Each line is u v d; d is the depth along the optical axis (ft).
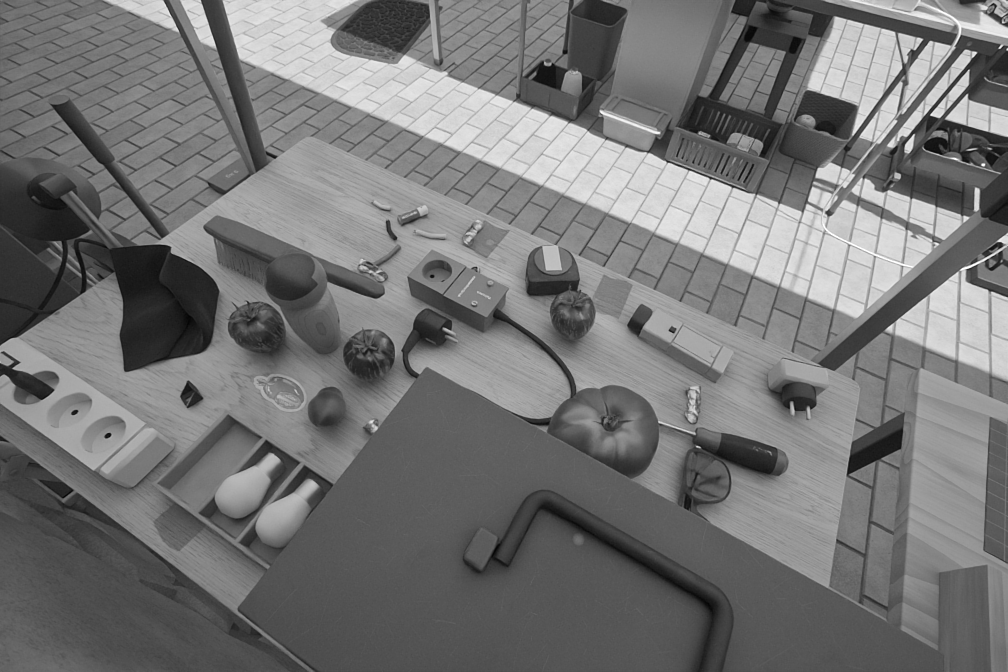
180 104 7.213
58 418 1.722
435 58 8.139
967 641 1.529
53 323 2.033
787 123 7.884
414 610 1.007
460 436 1.225
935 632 1.640
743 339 2.189
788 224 6.508
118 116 6.960
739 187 6.812
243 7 8.963
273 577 1.026
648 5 6.415
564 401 1.797
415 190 2.615
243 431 1.806
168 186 6.246
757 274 5.963
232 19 8.691
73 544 2.523
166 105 7.177
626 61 7.077
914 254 6.318
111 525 3.519
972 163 6.703
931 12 4.642
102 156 3.025
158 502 1.664
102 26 8.259
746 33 6.587
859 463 2.595
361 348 1.824
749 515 1.752
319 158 2.719
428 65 8.180
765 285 5.869
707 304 5.650
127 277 2.106
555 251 2.249
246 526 1.561
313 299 1.697
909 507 1.871
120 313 2.078
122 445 1.633
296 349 2.029
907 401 2.204
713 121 7.294
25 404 1.695
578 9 7.855
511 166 6.841
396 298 2.206
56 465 1.716
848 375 5.213
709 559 1.095
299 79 7.765
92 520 3.173
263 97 7.436
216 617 2.911
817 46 9.442
